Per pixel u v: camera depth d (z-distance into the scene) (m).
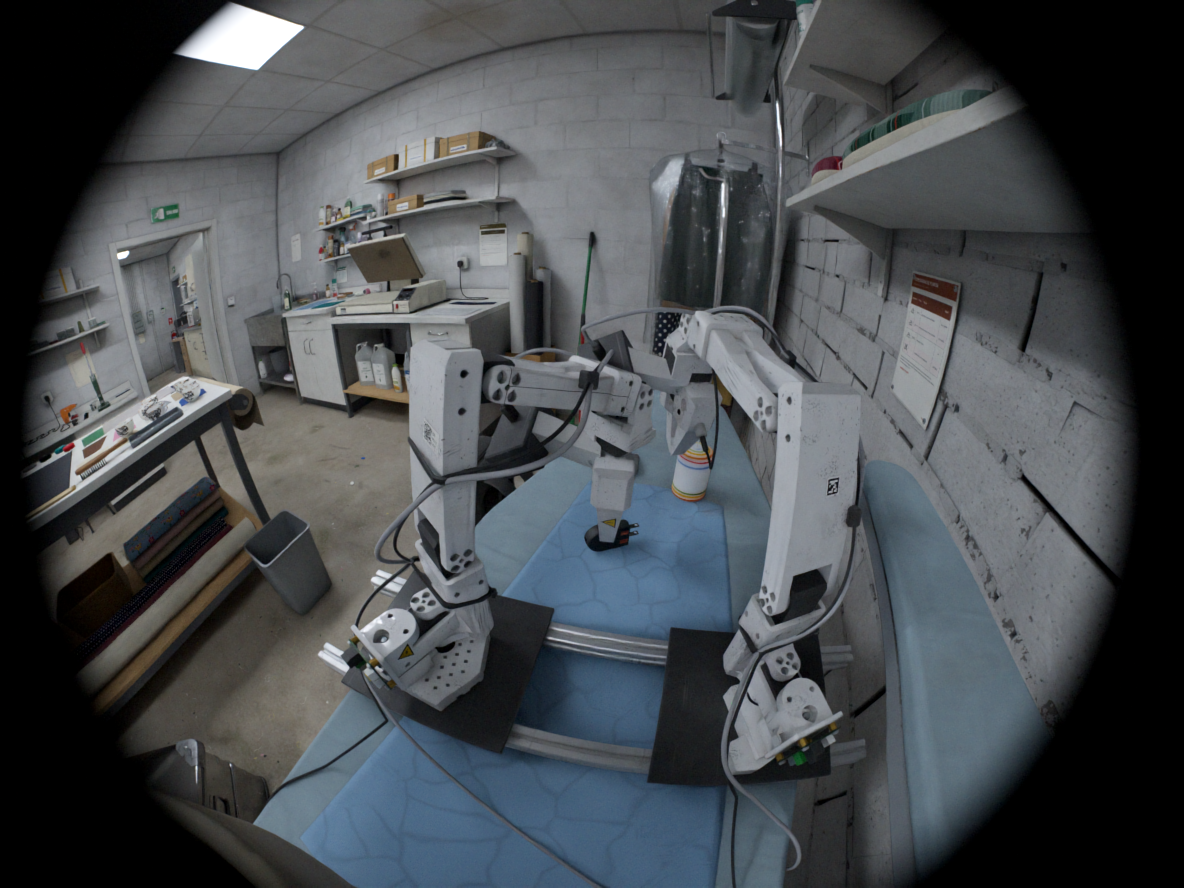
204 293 2.450
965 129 0.080
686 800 0.196
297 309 2.564
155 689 0.595
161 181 1.274
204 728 0.587
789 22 0.386
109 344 1.306
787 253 1.451
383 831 0.148
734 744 0.209
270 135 1.853
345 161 2.289
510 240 2.331
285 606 1.215
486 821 0.178
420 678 0.258
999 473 0.217
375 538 1.668
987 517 0.227
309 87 1.360
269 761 0.610
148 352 4.339
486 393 0.213
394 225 2.449
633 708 0.282
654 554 0.453
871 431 0.589
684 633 0.326
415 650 0.243
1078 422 0.113
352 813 0.154
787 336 1.432
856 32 0.212
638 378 0.297
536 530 0.487
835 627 0.545
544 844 0.164
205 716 0.628
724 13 0.404
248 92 1.052
